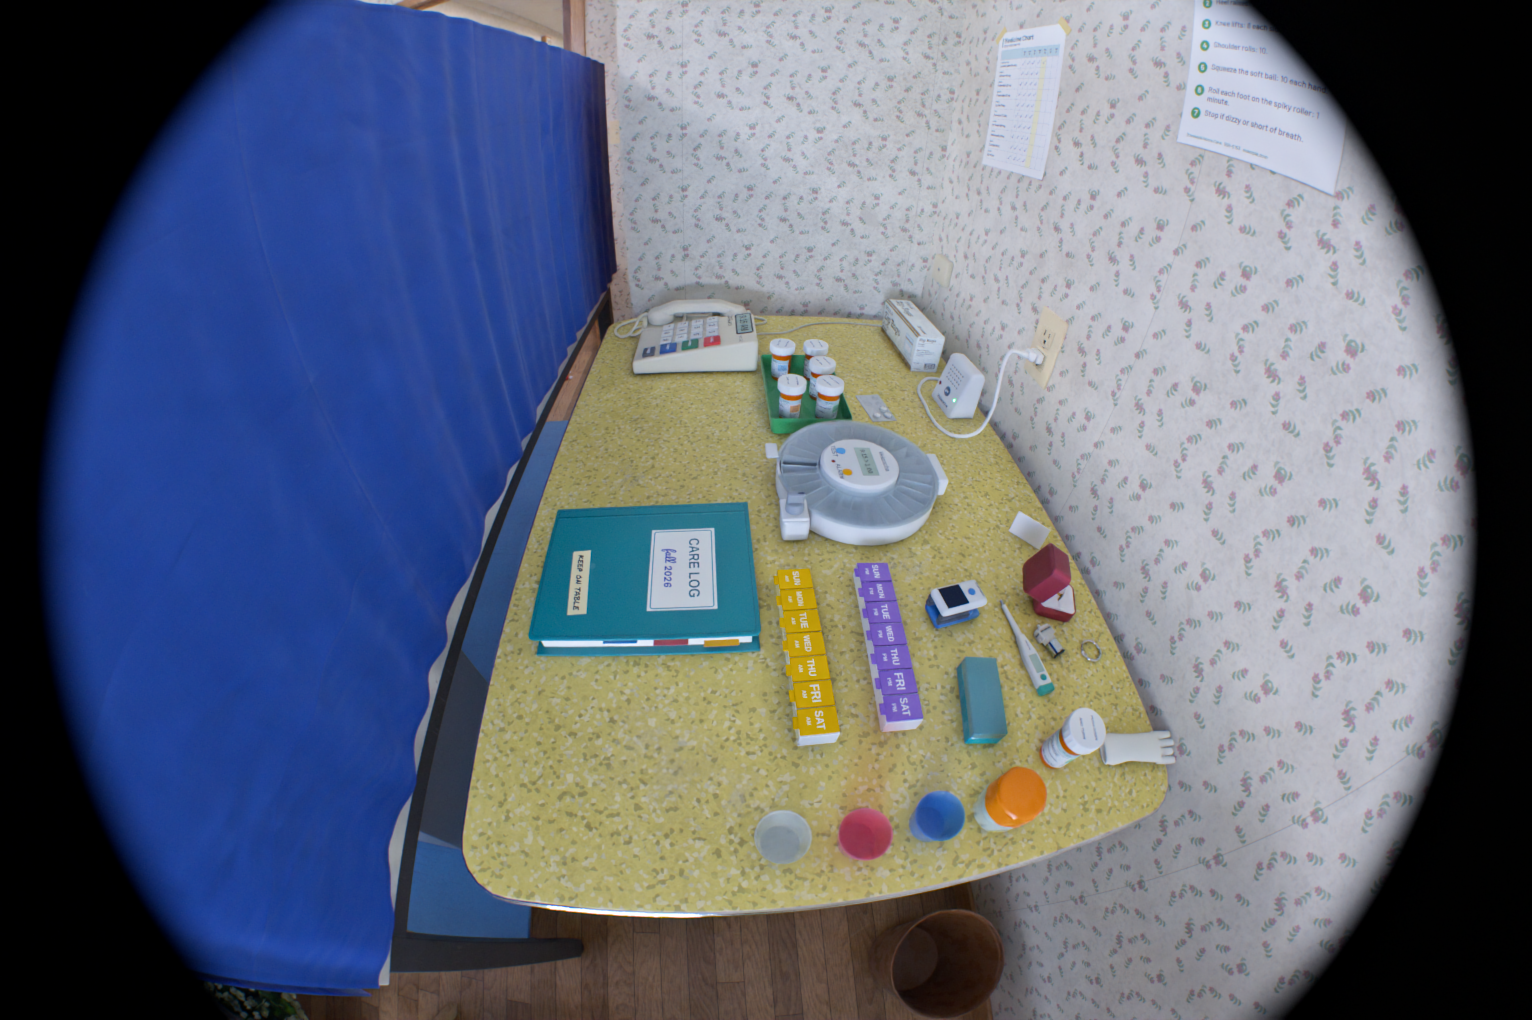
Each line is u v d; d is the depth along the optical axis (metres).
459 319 0.488
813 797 0.396
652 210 0.931
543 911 0.819
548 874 0.331
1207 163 0.279
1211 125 0.249
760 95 0.761
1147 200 0.385
